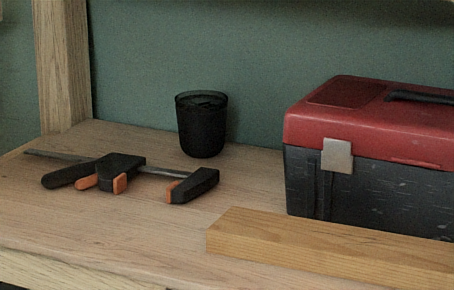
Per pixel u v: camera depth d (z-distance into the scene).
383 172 1.460
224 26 1.843
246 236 1.423
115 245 1.482
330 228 1.443
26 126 2.136
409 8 1.676
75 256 1.455
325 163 1.490
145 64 1.948
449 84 1.691
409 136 1.423
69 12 1.869
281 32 1.796
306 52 1.788
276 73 1.829
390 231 1.494
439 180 1.425
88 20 1.970
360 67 1.753
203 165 1.757
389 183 1.462
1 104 2.146
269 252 1.415
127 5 1.919
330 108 1.497
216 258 1.442
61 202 1.621
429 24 1.670
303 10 1.762
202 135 1.752
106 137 1.884
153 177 1.710
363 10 1.713
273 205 1.604
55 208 1.600
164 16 1.891
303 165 1.515
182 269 1.413
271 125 1.872
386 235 1.421
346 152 1.468
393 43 1.710
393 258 1.357
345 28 1.739
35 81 2.082
